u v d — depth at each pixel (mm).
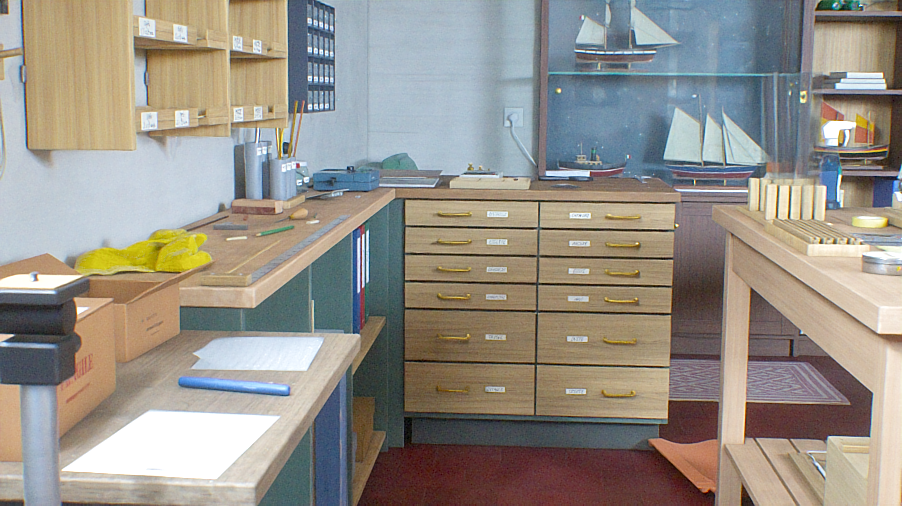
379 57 5337
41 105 1713
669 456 3474
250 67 2798
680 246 4957
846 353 1937
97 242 2019
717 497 3124
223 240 2274
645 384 3590
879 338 1726
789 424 3988
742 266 2880
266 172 2985
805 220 2451
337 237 2473
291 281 2276
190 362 1513
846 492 2102
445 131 5361
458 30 5297
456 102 5341
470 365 3619
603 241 3541
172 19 2240
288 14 3083
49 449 802
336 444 1673
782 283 2429
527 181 3633
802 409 4180
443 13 5292
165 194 2395
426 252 3582
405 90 5349
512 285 3577
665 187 3681
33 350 784
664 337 3567
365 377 3606
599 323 3574
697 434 3859
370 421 3468
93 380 1283
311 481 2332
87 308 1288
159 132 2270
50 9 1694
